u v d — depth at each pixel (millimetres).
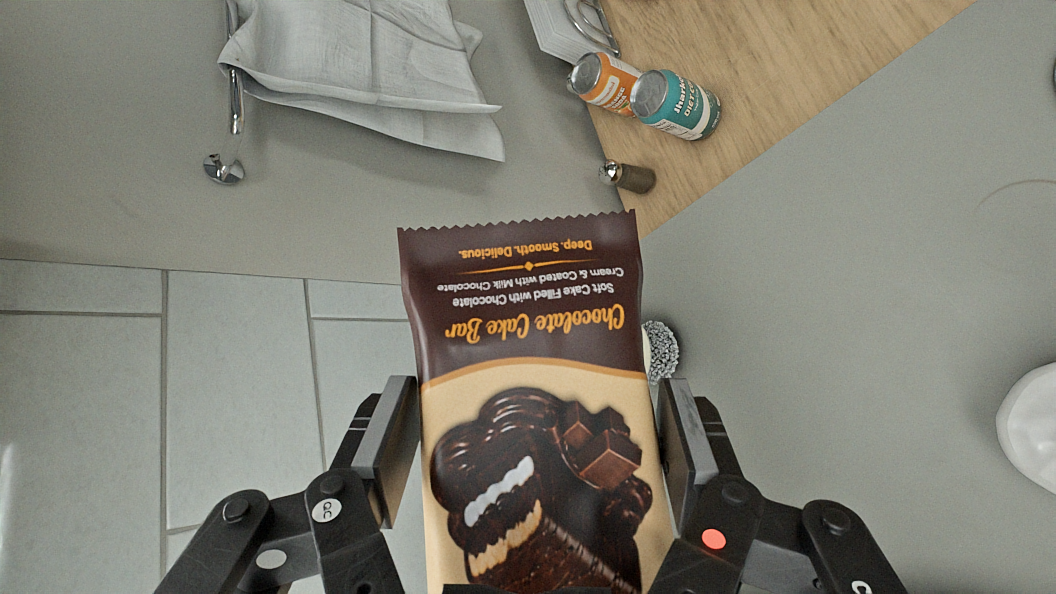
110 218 403
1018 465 285
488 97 759
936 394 371
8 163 379
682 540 101
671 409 140
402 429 144
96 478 333
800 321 444
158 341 386
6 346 336
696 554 97
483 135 647
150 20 496
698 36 722
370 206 551
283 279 461
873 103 409
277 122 529
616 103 744
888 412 393
